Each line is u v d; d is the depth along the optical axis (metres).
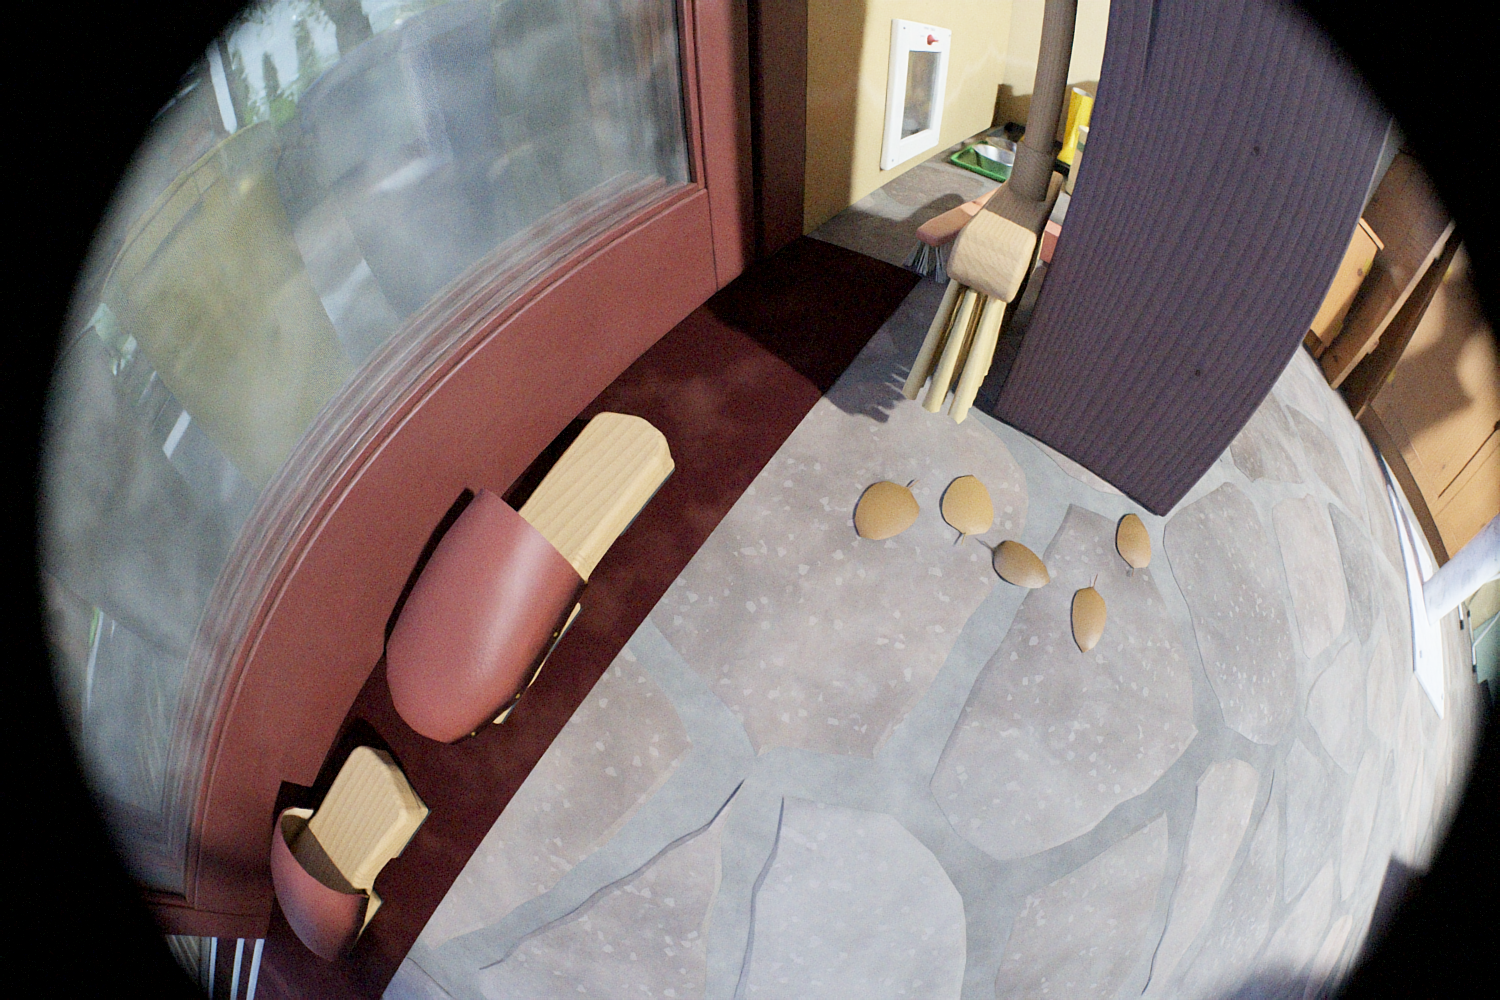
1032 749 0.269
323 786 0.227
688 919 0.222
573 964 0.196
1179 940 0.159
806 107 0.385
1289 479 0.378
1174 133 0.127
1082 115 0.713
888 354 0.436
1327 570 0.309
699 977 0.200
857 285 0.483
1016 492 0.363
